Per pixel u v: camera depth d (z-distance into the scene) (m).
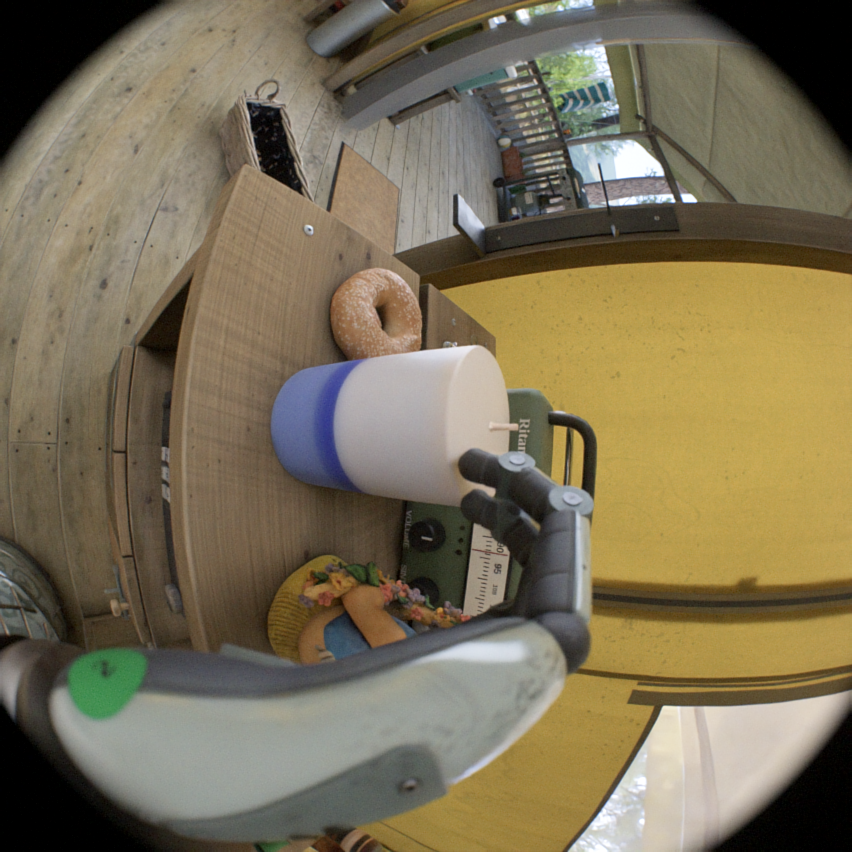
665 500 0.405
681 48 0.904
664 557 0.395
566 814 0.368
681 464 0.395
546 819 0.386
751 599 0.297
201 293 0.130
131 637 0.419
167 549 0.375
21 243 0.249
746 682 0.262
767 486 0.310
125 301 0.545
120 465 0.328
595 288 0.470
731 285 0.341
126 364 0.331
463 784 0.518
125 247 0.508
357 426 0.135
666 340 0.409
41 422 0.378
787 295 0.281
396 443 0.126
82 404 0.474
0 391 0.276
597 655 0.427
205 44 0.408
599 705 0.404
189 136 0.551
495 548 0.223
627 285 0.440
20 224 0.227
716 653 0.313
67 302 0.405
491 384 0.146
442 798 0.541
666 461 0.408
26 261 0.277
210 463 0.139
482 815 0.472
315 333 0.197
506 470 0.101
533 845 0.373
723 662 0.301
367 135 1.237
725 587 0.330
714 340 0.365
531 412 0.231
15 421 0.316
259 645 0.153
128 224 0.496
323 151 1.027
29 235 0.261
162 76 0.365
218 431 0.143
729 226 0.263
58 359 0.408
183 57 0.378
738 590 0.316
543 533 0.078
